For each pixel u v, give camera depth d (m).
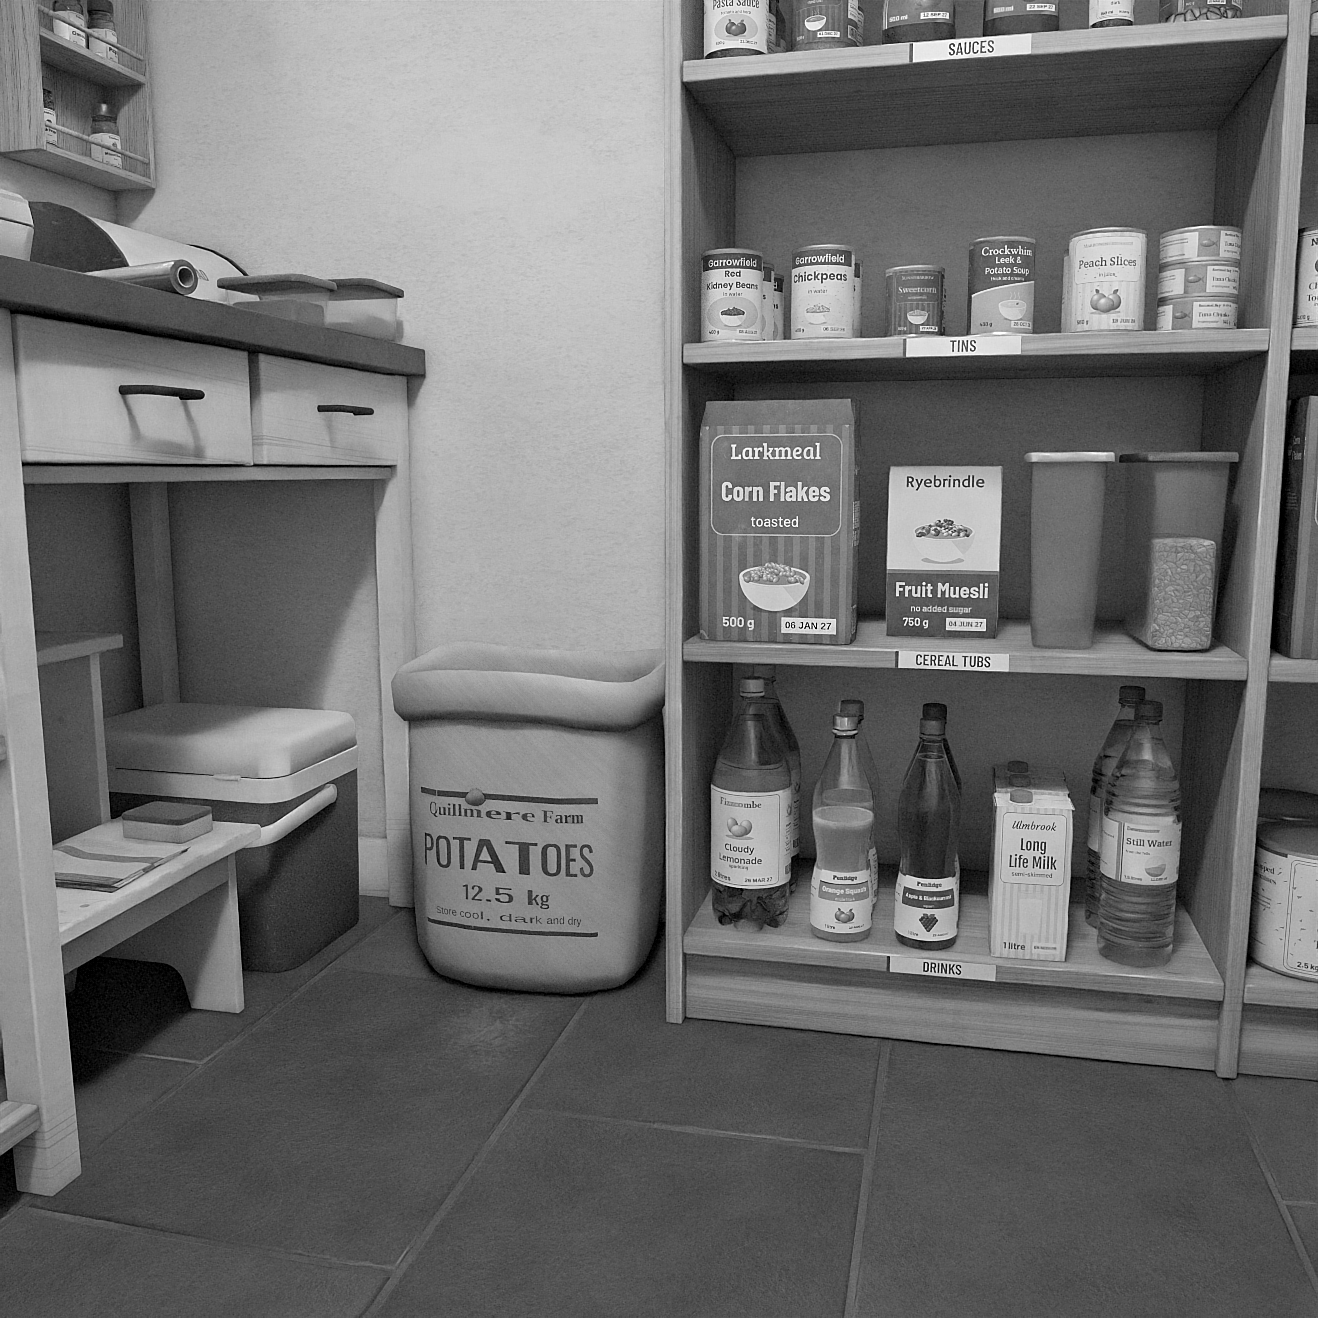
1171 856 1.411
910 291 1.378
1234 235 1.308
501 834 1.602
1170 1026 1.427
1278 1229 1.124
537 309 1.831
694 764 1.579
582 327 1.819
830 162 1.699
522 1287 1.053
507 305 1.842
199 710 1.890
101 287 1.164
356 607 1.977
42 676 1.578
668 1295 1.042
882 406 1.731
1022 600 1.724
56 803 1.603
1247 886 1.367
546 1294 1.044
